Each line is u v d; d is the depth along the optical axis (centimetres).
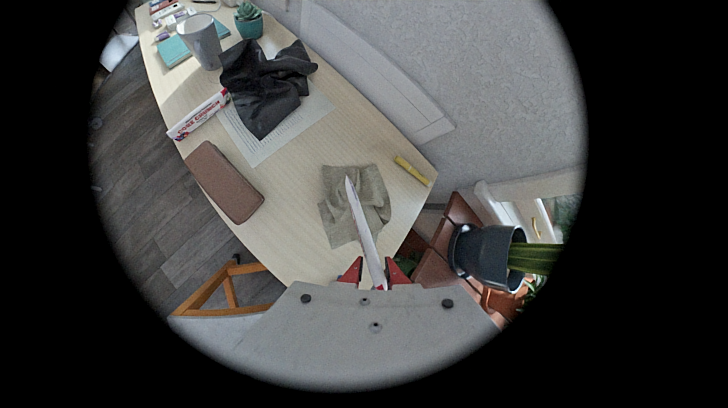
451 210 33.7
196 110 23.3
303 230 25.2
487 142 26.0
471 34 17.8
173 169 75.9
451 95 26.6
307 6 33.7
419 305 5.2
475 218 35.0
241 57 27.1
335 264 24.3
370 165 33.4
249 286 66.1
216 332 20.5
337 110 36.3
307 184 28.4
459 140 31.0
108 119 65.0
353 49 34.3
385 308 5.4
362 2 26.2
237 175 22.4
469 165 32.5
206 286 36.7
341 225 27.1
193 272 58.9
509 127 21.0
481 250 21.8
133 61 86.4
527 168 21.1
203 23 24.6
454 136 31.5
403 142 38.3
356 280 9.2
